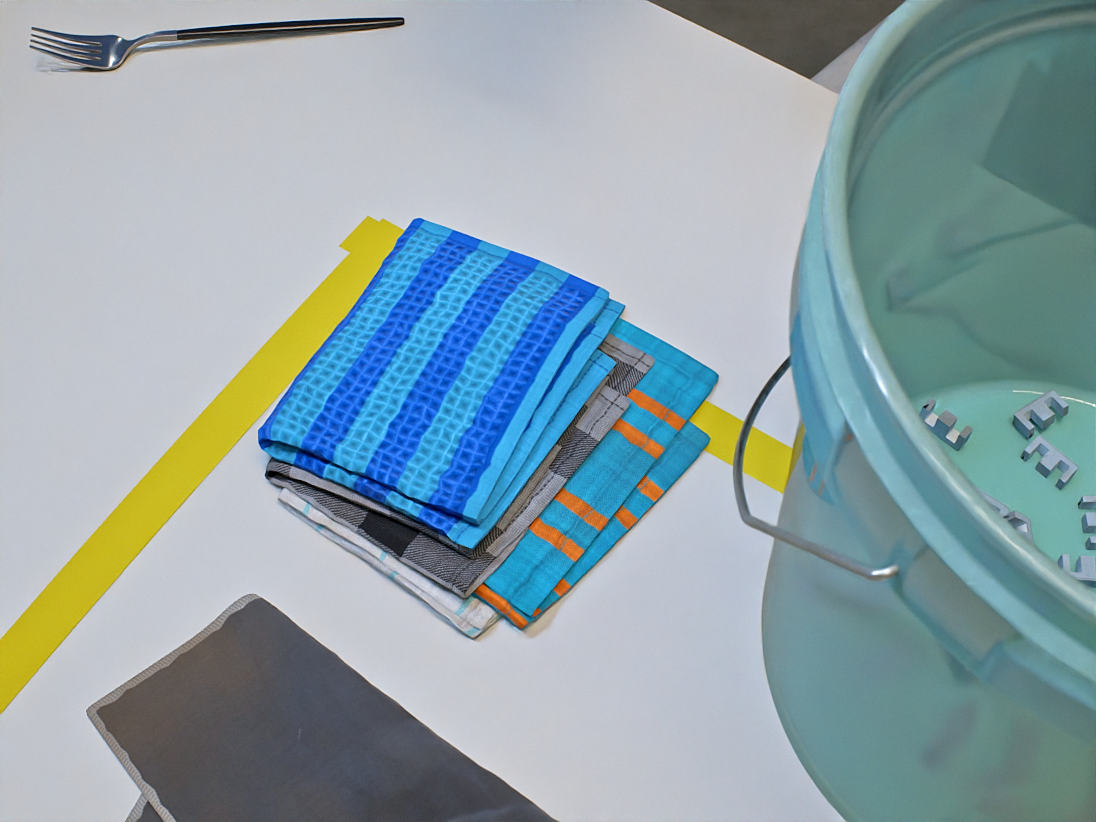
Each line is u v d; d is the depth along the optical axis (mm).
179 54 884
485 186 837
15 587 705
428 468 719
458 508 704
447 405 738
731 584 720
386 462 718
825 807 665
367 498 719
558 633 705
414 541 712
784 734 682
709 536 733
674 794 666
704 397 769
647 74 885
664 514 738
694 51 896
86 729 670
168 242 812
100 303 790
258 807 654
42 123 854
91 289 794
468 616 701
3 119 855
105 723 671
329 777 661
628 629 707
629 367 772
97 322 784
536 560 714
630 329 789
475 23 902
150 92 867
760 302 804
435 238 808
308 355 777
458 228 822
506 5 911
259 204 826
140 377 767
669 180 844
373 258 809
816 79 1429
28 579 707
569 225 825
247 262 806
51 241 810
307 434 722
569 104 870
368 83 874
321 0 909
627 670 696
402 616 706
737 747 679
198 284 798
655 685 693
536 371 749
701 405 770
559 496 731
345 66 881
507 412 737
